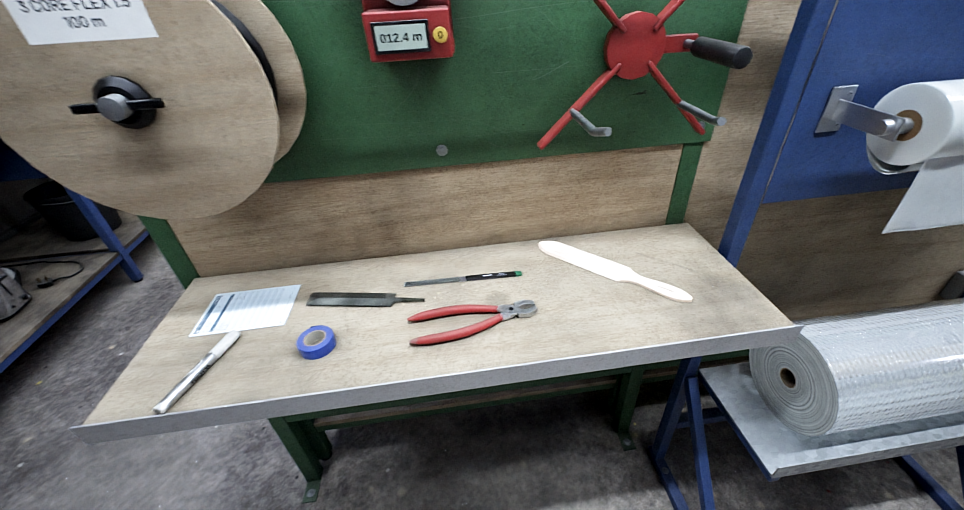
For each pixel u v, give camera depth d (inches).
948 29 22.88
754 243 36.45
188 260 29.58
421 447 51.42
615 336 23.88
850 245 38.29
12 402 59.85
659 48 23.35
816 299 42.14
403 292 28.04
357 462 50.19
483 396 48.12
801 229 36.27
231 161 19.40
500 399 48.39
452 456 50.29
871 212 36.27
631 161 30.05
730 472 47.29
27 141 17.72
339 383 21.97
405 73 24.37
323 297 27.65
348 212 29.24
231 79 17.45
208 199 20.29
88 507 47.19
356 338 24.65
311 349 23.09
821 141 25.92
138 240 83.89
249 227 28.84
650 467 48.15
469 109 26.10
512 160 28.71
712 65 26.64
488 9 23.08
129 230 85.08
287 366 23.09
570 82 26.01
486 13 23.17
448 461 49.80
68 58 16.25
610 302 26.30
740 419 34.03
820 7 21.33
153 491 48.37
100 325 72.82
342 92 24.49
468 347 23.67
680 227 33.34
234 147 19.05
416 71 24.39
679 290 26.63
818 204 34.89
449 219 30.72
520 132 27.43
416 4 20.11
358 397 21.52
